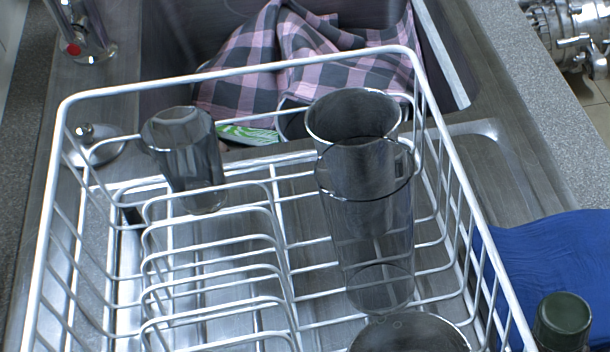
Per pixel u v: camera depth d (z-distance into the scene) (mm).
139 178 697
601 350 571
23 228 652
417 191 694
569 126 753
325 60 624
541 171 703
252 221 668
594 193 686
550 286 593
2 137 742
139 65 827
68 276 616
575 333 454
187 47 1071
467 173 711
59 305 595
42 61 832
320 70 921
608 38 2232
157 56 926
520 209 678
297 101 906
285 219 669
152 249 645
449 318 594
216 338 581
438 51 917
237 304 479
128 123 753
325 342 578
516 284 580
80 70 816
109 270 594
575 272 609
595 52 2194
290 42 962
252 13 1074
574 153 724
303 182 702
